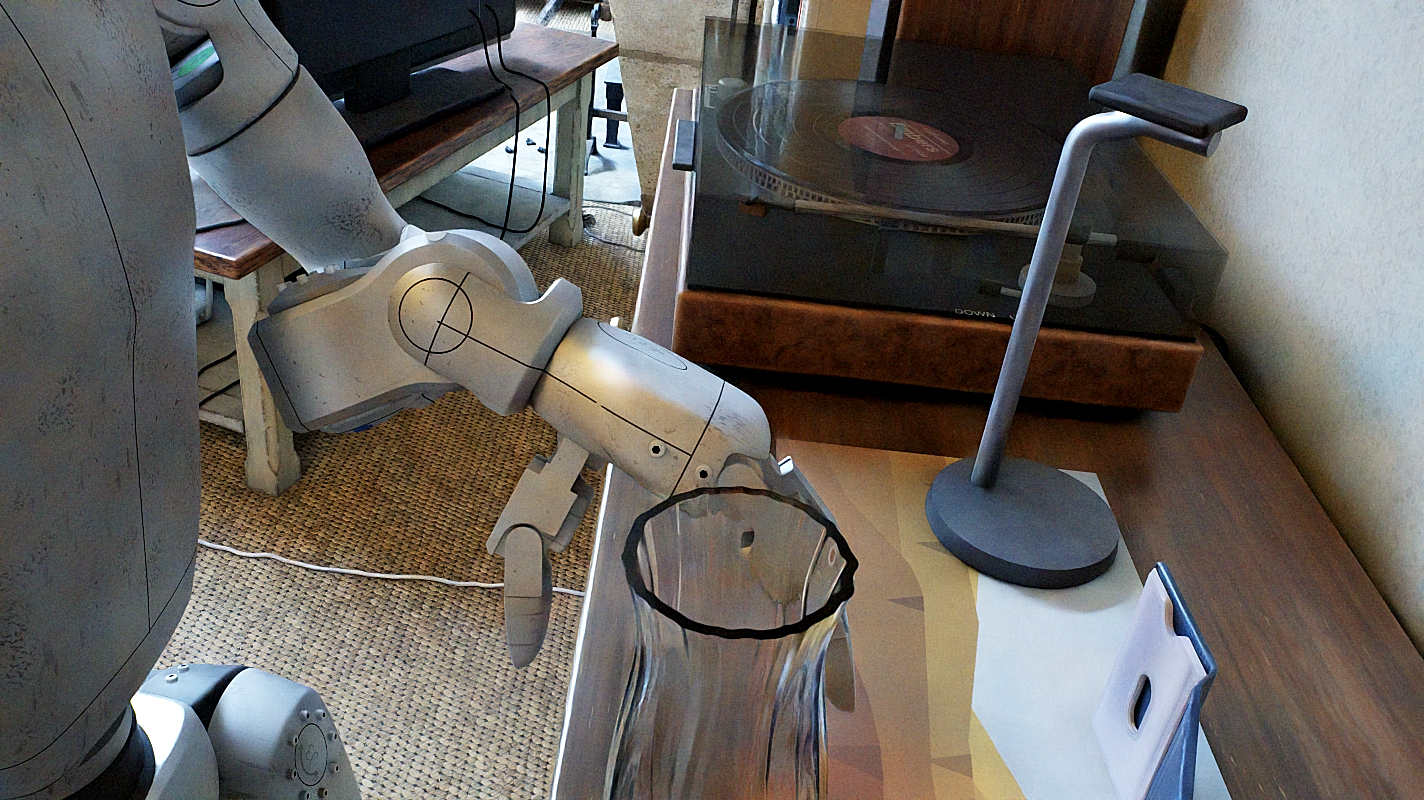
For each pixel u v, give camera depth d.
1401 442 0.744
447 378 0.432
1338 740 0.605
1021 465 0.749
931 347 0.798
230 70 0.494
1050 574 0.667
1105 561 0.682
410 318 0.421
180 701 0.589
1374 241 0.797
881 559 0.679
